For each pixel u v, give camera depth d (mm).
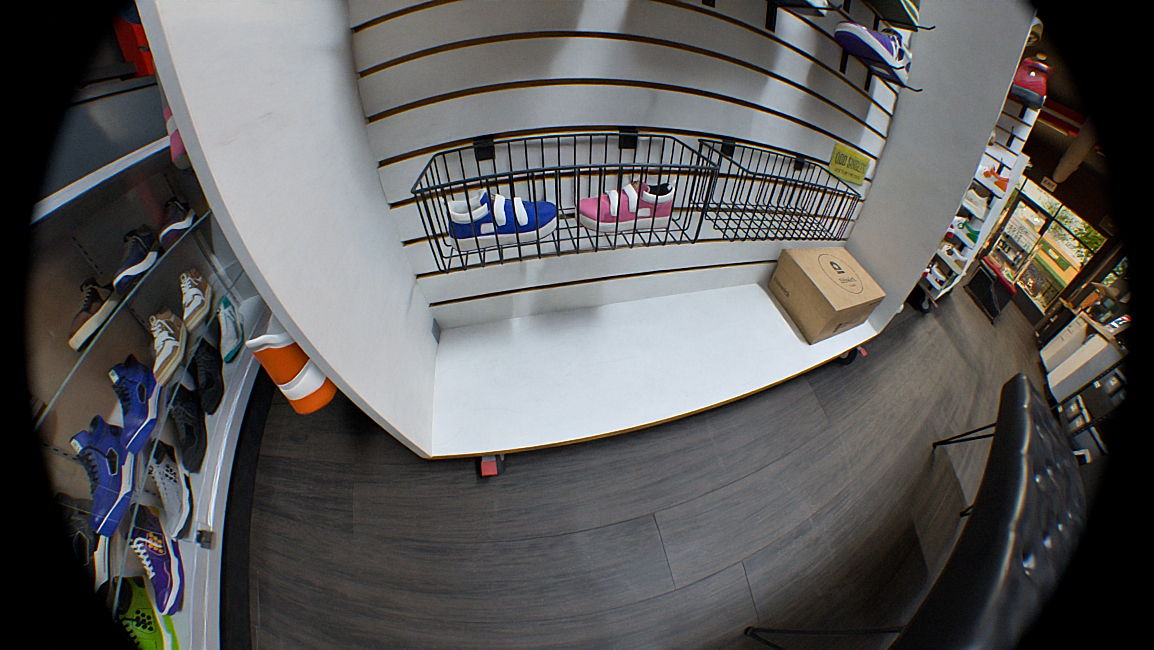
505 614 341
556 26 256
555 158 412
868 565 272
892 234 485
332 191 235
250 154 100
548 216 388
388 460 543
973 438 241
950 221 269
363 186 308
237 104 67
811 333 572
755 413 627
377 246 359
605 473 556
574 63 304
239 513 281
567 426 482
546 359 574
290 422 557
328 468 497
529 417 492
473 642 285
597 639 307
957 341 699
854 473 461
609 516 493
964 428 387
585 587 390
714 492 509
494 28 242
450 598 350
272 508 367
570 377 547
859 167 463
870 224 562
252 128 92
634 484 537
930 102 193
